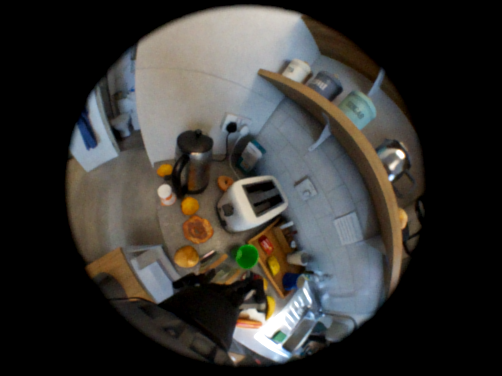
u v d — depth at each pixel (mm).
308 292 341
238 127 413
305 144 363
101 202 397
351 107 102
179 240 271
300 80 180
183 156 206
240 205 257
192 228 291
